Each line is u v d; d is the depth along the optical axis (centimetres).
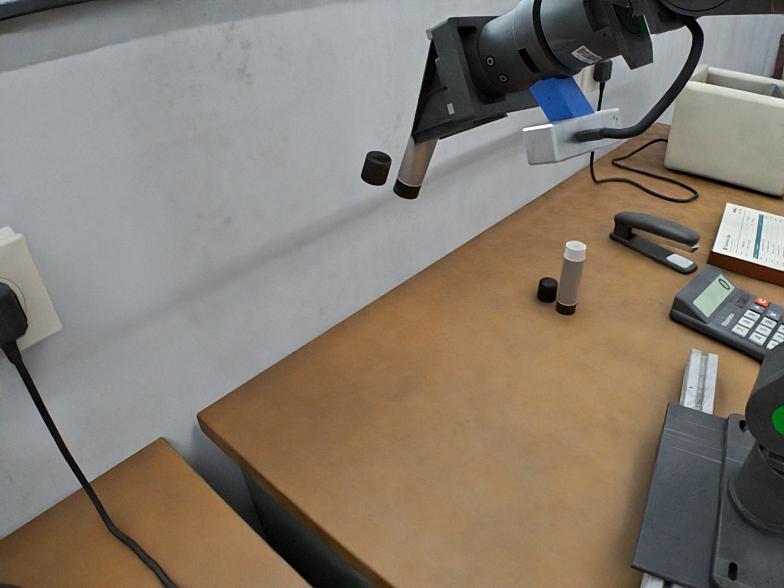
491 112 37.7
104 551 41.7
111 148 40.1
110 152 40.1
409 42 60.8
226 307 54.7
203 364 54.9
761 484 35.4
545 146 33.8
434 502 45.8
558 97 35.3
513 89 38.2
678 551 36.6
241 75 46.5
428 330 66.3
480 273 77.0
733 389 55.2
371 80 58.6
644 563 36.1
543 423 52.9
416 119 45.4
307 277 62.2
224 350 56.5
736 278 73.7
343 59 54.5
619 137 32.6
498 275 76.4
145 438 52.2
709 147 100.7
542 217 91.5
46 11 32.5
